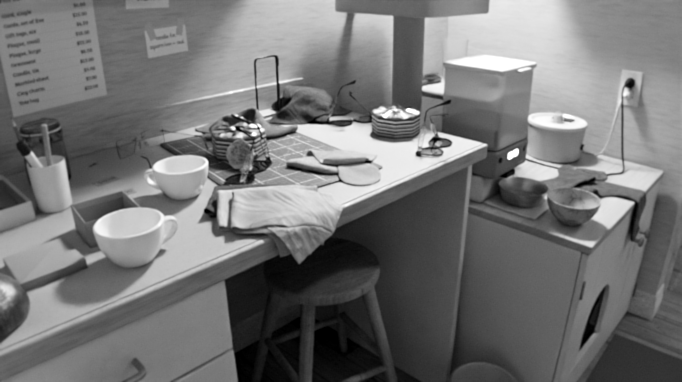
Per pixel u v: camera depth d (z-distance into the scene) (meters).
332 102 1.448
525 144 1.416
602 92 1.710
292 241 0.797
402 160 1.105
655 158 1.644
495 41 1.938
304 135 1.263
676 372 1.522
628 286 1.686
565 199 1.319
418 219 1.382
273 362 1.642
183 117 1.324
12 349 0.544
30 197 0.940
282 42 1.502
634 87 1.624
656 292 1.762
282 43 1.503
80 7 1.073
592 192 1.389
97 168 1.080
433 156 1.127
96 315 0.612
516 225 1.289
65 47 1.075
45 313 0.609
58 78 1.083
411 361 1.561
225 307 0.775
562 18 1.731
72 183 1.003
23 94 1.037
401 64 1.557
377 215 1.486
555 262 1.239
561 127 1.620
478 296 1.437
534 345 1.348
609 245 1.302
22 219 0.834
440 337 1.447
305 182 0.987
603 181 1.527
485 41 1.967
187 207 0.895
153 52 1.228
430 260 1.393
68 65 1.091
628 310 1.839
